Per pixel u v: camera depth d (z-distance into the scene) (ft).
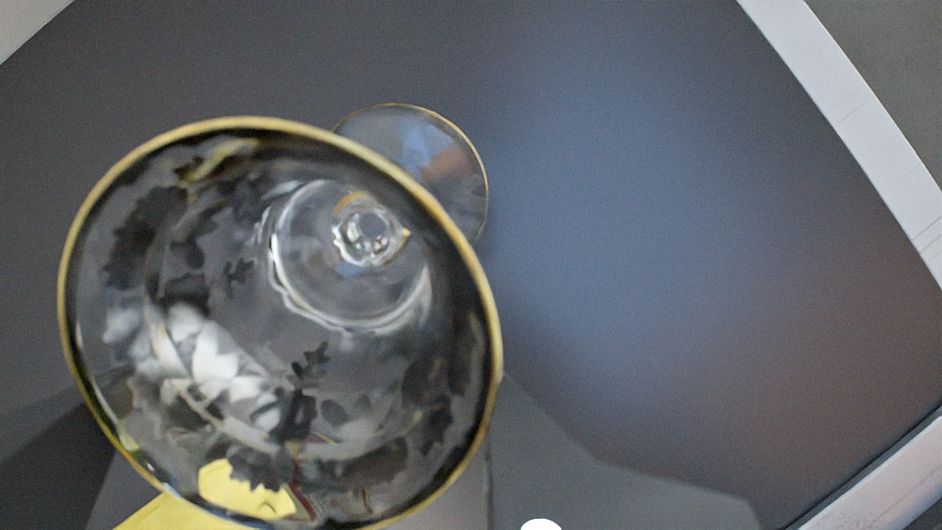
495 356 0.358
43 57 1.036
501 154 0.980
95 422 0.397
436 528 0.959
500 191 0.977
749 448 0.937
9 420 0.351
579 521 0.276
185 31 1.021
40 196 1.023
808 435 0.932
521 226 0.973
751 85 0.962
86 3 1.036
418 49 0.995
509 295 0.969
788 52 0.971
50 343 1.010
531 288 0.968
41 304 1.014
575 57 0.980
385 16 1.001
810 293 0.942
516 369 0.963
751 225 0.952
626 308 0.958
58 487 0.352
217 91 1.012
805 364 0.938
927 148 3.288
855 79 0.962
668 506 0.283
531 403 0.394
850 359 0.934
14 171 1.029
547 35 0.984
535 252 0.970
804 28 0.971
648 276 0.958
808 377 0.937
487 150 0.981
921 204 0.947
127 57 1.025
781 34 0.973
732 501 0.284
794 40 0.971
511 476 0.310
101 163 1.019
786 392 0.938
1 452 0.313
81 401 0.383
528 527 0.273
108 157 1.018
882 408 0.927
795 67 0.969
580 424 0.954
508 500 0.290
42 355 1.010
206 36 1.018
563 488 0.299
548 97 0.979
